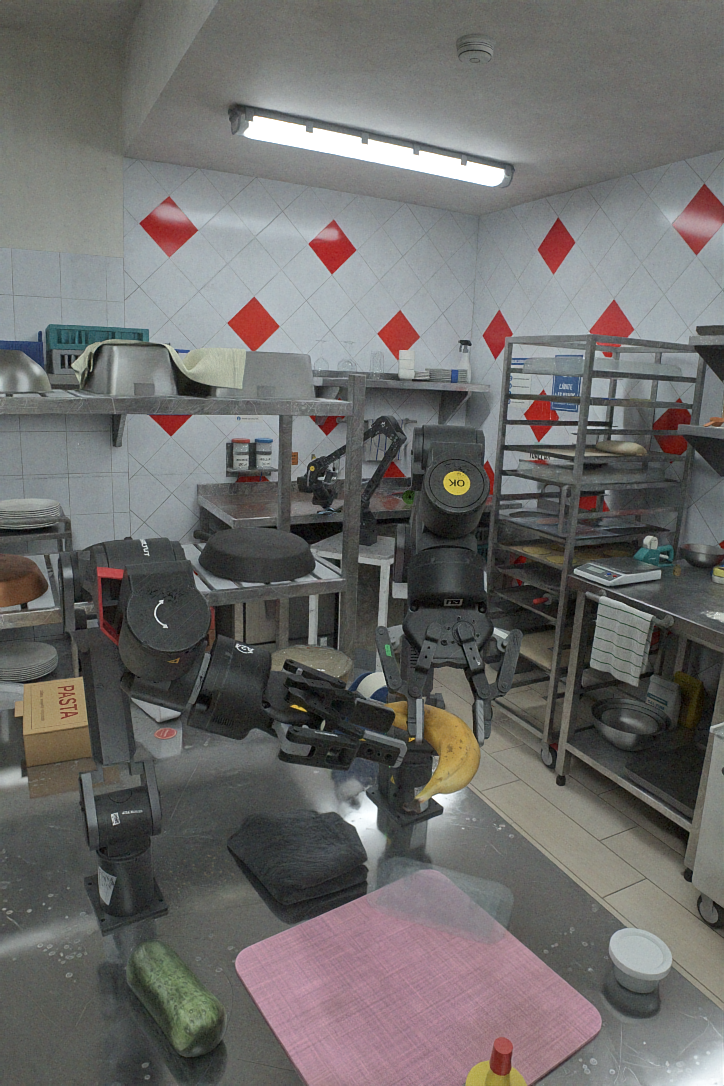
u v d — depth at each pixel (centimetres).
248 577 154.2
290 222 350.6
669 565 268.4
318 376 375.1
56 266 306.6
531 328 368.1
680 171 279.3
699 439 259.0
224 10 176.9
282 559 157.0
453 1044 66.0
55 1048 63.6
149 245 322.6
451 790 53.8
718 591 237.5
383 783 107.3
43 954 74.5
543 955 78.0
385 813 103.8
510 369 282.3
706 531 282.8
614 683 290.6
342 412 150.6
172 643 46.7
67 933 77.8
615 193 310.5
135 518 348.4
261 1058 64.2
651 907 204.4
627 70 200.7
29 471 320.7
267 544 164.6
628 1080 62.9
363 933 79.9
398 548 94.3
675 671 289.2
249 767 114.4
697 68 195.4
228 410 139.0
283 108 246.4
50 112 291.2
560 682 363.0
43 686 126.0
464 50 187.5
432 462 61.6
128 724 81.8
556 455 262.6
